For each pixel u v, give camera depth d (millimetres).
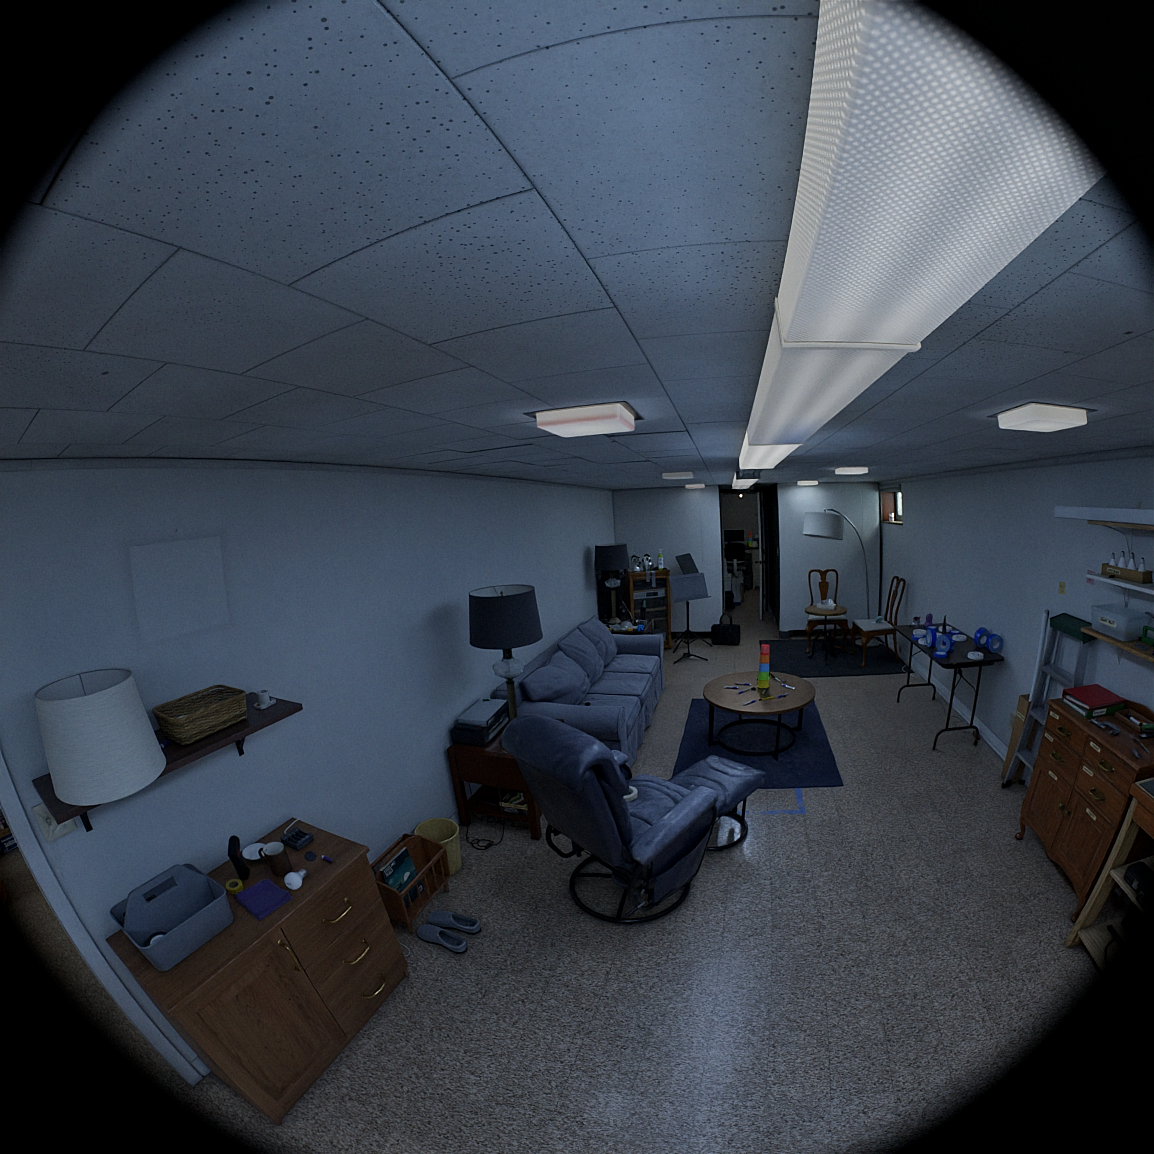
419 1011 1357
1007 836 1777
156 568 1158
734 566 10317
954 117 133
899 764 2900
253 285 416
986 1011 861
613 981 1556
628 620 5818
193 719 1161
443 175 311
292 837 1442
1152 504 1158
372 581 2248
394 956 1477
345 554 2067
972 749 2794
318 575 1900
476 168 308
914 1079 735
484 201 361
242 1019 761
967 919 1364
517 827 2799
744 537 10960
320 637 1896
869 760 3059
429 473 2709
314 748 1795
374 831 2080
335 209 325
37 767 675
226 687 1299
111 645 983
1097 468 1575
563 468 3208
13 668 657
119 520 1021
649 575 6433
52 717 626
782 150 274
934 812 2246
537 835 2645
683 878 1945
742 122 247
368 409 1119
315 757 1792
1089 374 604
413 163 287
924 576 4494
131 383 557
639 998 1448
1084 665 1661
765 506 8210
